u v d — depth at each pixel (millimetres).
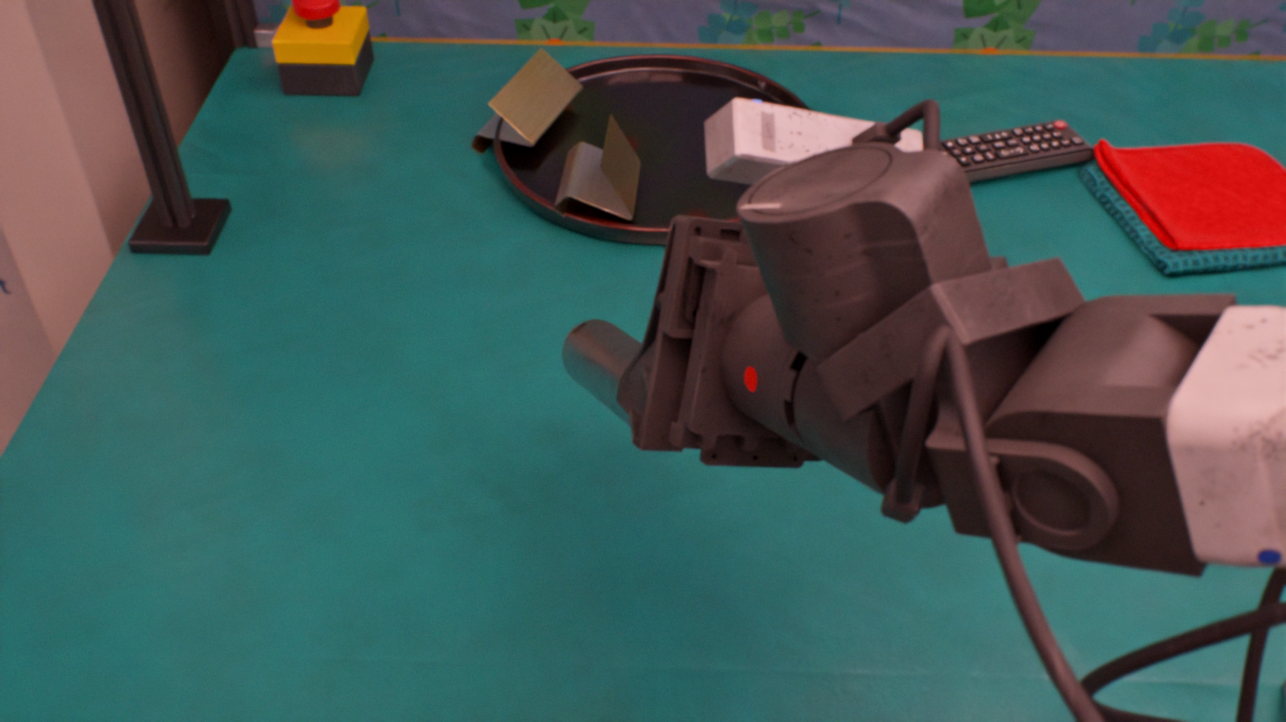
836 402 406
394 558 715
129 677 655
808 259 390
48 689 649
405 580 704
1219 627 364
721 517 740
